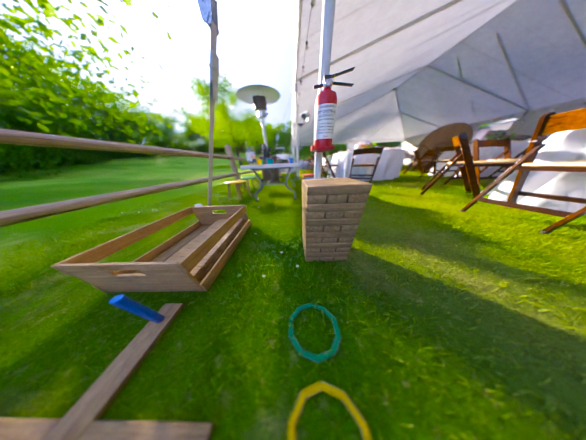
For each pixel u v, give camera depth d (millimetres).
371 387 257
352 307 400
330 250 542
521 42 3145
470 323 340
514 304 388
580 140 915
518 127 5173
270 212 1225
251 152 1243
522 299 401
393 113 7203
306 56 2059
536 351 295
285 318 379
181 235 808
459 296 417
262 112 2477
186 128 38716
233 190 2422
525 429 212
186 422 223
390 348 309
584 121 617
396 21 2010
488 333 328
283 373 279
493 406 232
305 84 2830
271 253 658
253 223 1008
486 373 268
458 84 4624
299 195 1826
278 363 294
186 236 840
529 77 3836
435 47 3300
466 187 1566
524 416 222
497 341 313
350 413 229
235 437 216
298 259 609
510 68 3746
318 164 856
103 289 466
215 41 573
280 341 330
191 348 322
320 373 277
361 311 388
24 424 226
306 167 9157
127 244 546
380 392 251
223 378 276
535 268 506
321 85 581
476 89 4630
